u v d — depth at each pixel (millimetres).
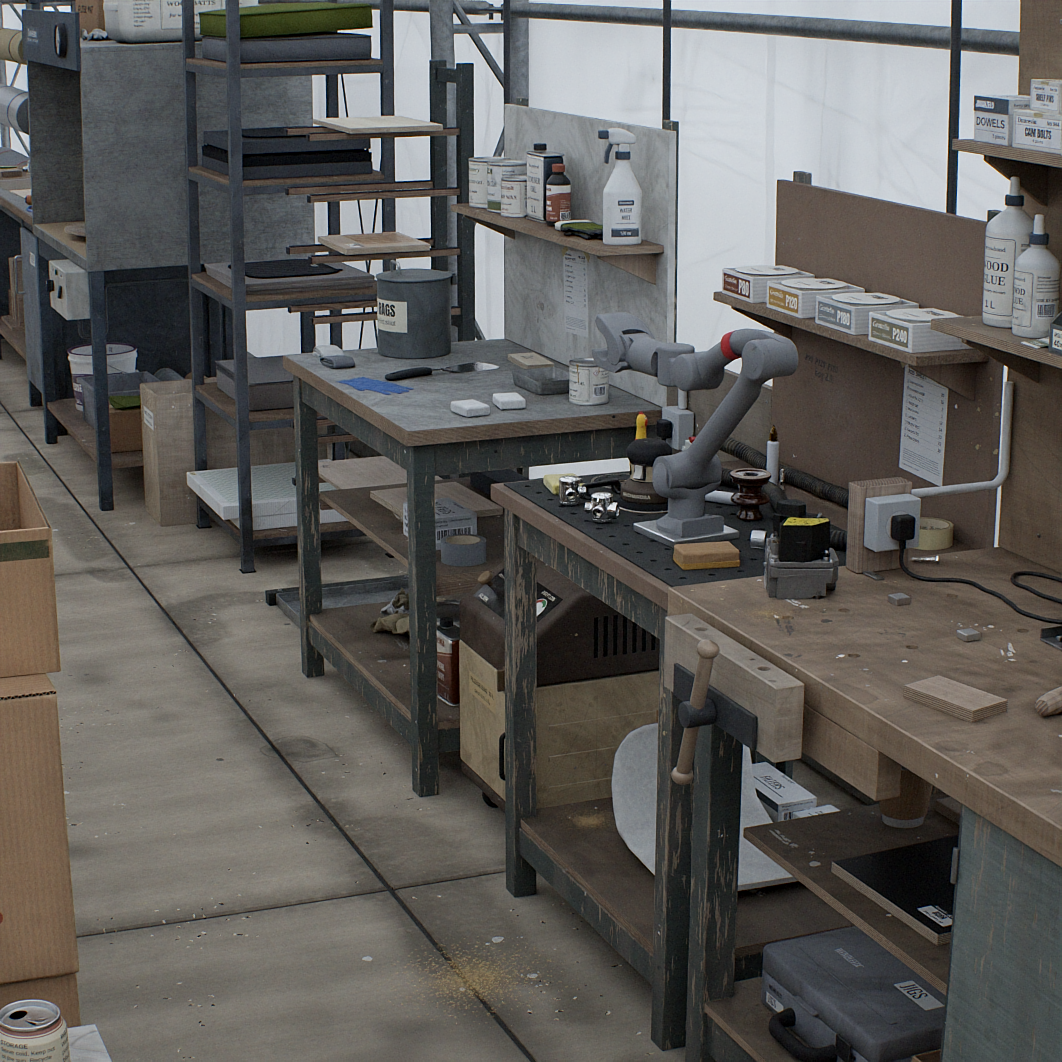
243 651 5933
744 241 5247
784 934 3800
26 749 2033
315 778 5015
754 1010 3539
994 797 2594
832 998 3348
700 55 5348
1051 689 2938
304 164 6495
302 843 4642
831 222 4083
